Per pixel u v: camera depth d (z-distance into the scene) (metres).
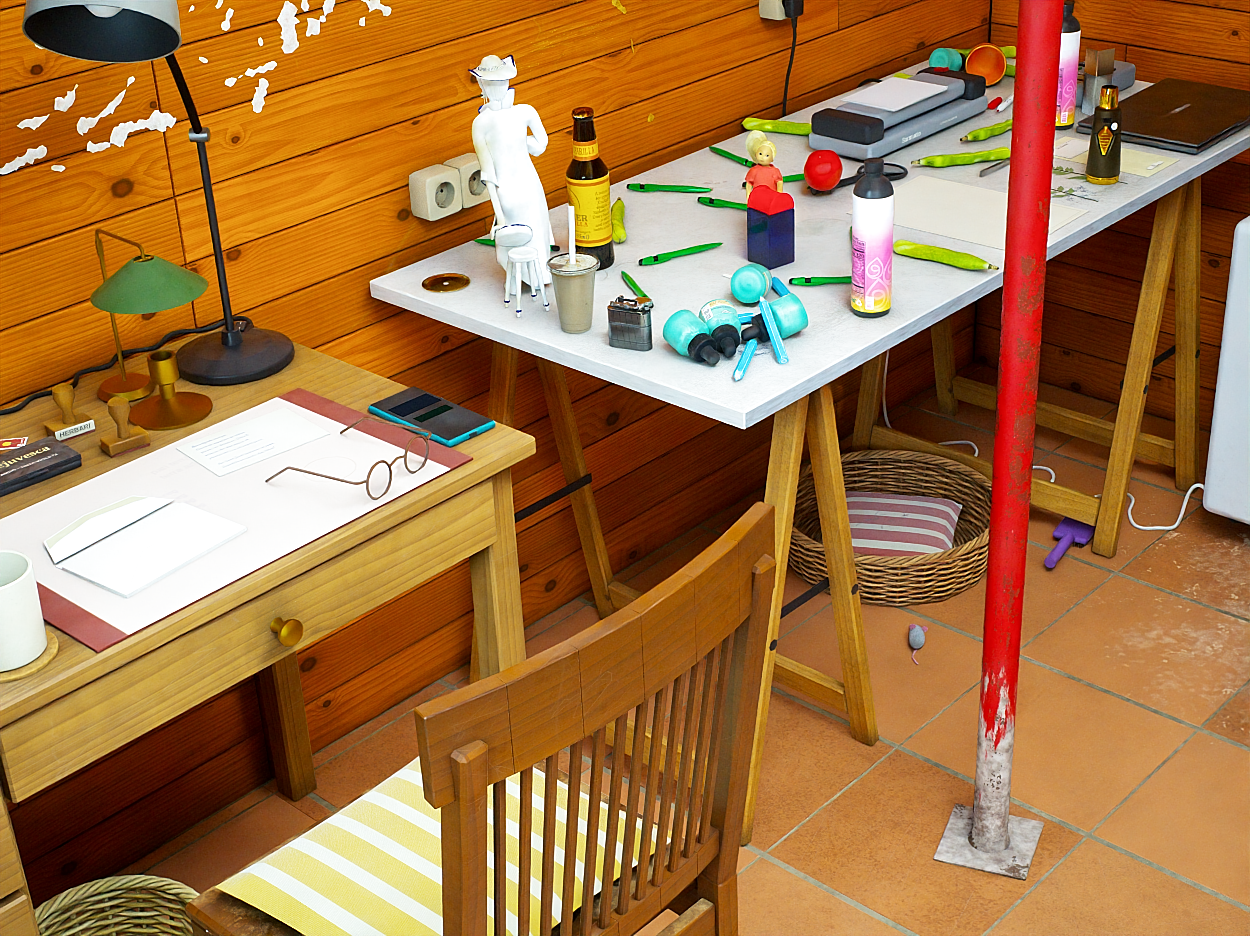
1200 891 2.501
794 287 2.542
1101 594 3.178
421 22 2.593
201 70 2.346
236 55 2.379
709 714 1.721
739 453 3.479
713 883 1.892
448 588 2.982
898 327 2.408
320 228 2.566
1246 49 3.339
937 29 3.556
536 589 3.149
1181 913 2.464
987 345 3.995
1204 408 3.681
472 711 1.445
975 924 2.463
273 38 2.414
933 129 3.090
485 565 2.176
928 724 2.865
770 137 3.140
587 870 1.661
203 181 2.228
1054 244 2.653
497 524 2.152
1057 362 3.885
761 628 1.721
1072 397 3.864
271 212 2.495
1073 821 2.643
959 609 3.155
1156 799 2.679
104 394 2.253
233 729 2.722
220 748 2.714
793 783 2.749
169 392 2.199
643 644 1.555
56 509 2.004
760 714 2.548
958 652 3.039
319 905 1.839
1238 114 3.074
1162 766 2.747
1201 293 3.589
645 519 3.321
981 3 3.644
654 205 2.863
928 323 2.458
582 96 2.879
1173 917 2.458
